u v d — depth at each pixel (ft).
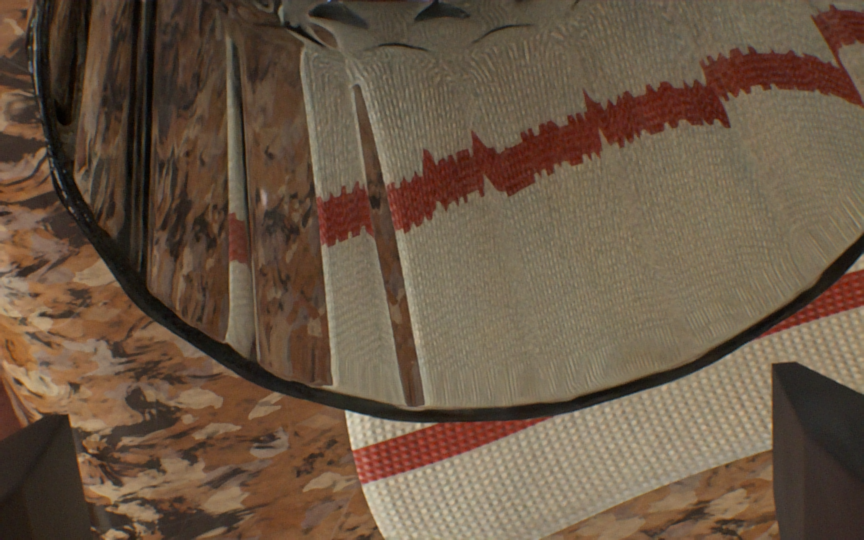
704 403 1.221
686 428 1.229
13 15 1.026
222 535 1.226
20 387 1.182
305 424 1.191
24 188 1.083
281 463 1.204
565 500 1.244
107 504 1.213
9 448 0.474
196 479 1.201
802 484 0.450
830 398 0.461
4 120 1.059
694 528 1.279
